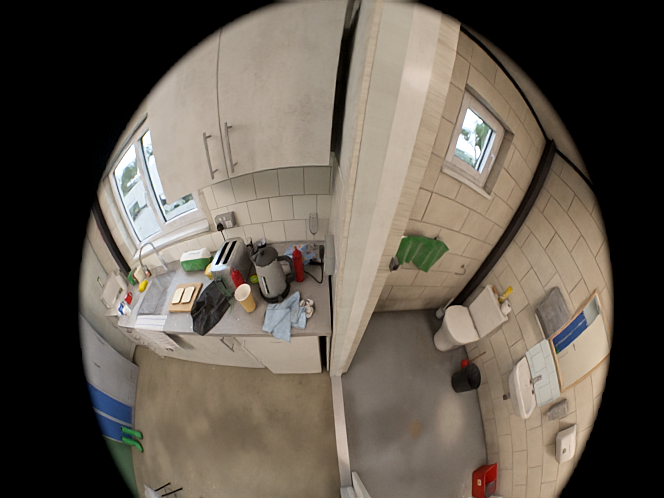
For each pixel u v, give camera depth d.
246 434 1.087
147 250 0.617
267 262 0.638
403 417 1.362
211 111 0.179
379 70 0.100
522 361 0.832
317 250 1.029
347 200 0.288
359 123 0.175
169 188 0.287
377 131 0.186
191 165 0.284
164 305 0.651
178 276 0.787
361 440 1.230
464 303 1.860
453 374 1.626
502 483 0.605
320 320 0.781
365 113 0.162
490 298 1.274
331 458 1.119
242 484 0.809
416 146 0.222
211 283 0.795
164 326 0.586
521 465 0.482
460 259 1.358
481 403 1.395
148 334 0.572
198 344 0.842
